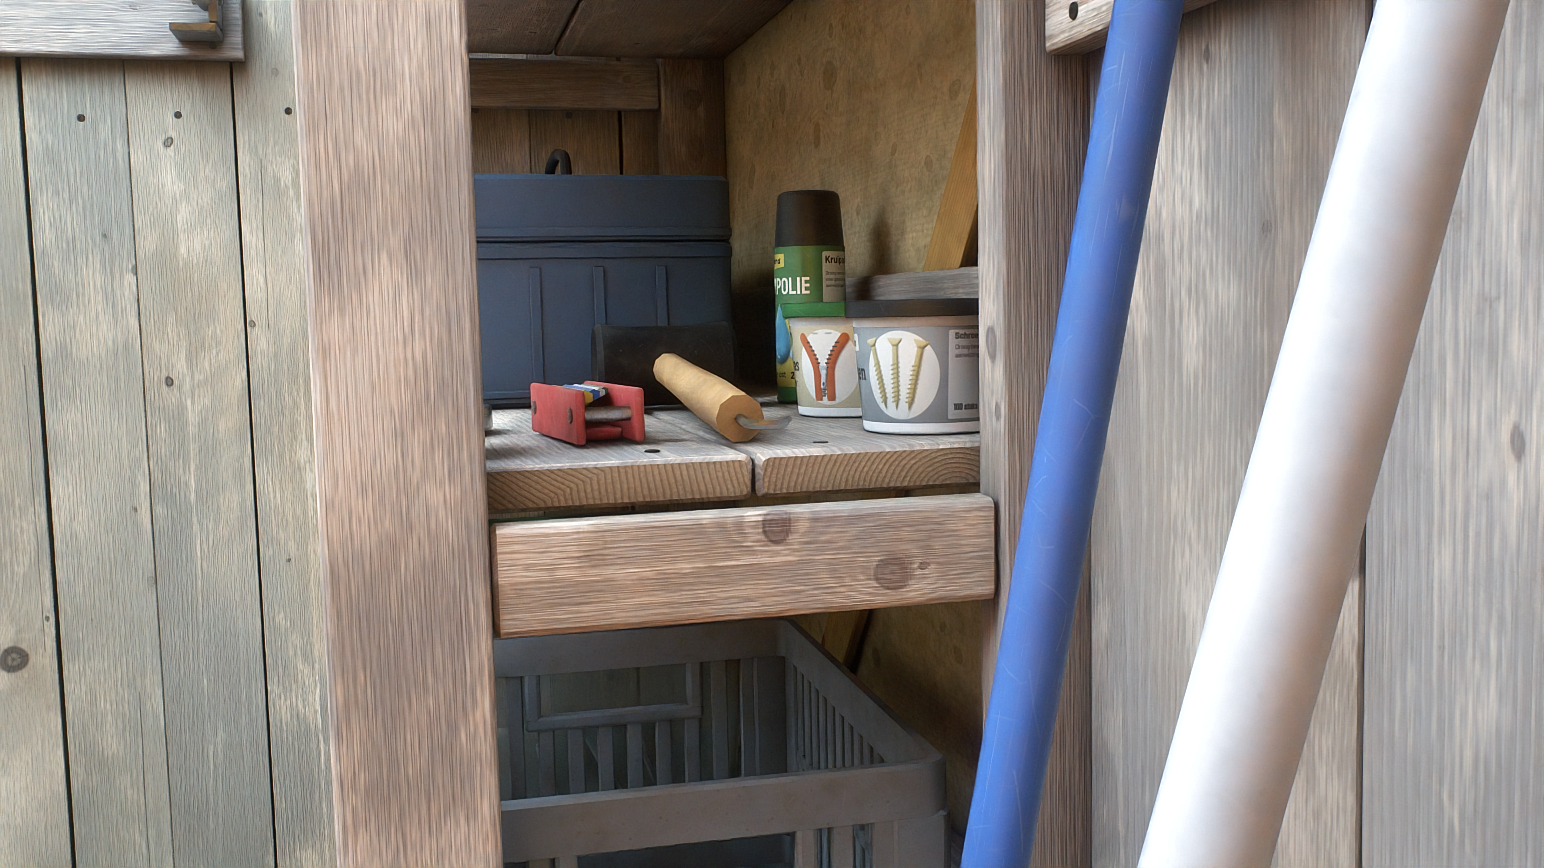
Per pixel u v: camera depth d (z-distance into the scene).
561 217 1.006
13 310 1.354
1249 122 0.516
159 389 1.394
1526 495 0.395
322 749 1.463
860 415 0.832
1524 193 0.391
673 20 1.268
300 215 1.416
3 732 1.381
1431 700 0.436
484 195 0.989
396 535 0.577
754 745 1.055
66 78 1.350
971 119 0.804
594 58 1.481
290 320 1.421
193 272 1.394
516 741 1.014
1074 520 0.457
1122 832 0.637
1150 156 0.455
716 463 0.641
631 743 1.034
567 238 1.009
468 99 0.572
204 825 1.438
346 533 0.572
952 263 0.843
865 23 1.022
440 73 0.567
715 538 0.617
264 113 1.399
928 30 0.901
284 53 1.400
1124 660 0.628
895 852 0.709
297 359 1.426
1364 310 0.250
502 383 1.003
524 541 0.595
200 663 1.425
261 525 1.429
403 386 0.573
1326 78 0.472
